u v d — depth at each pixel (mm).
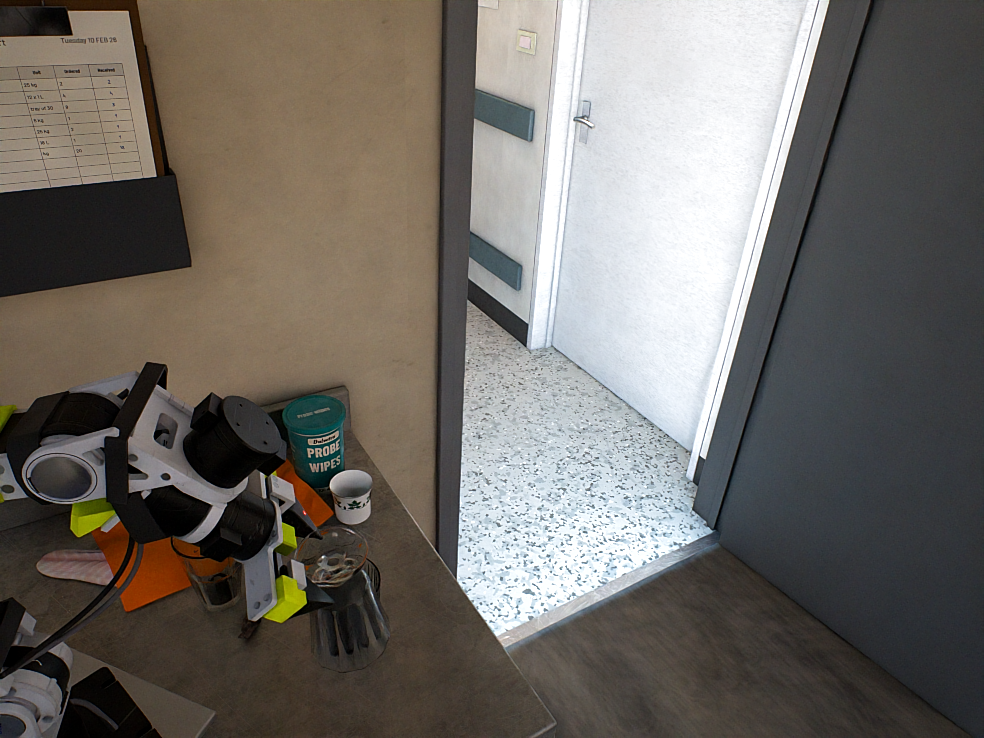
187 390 1032
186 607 871
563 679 1775
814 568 1928
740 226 2153
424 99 1008
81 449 467
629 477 2461
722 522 2225
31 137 750
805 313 1737
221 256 964
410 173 1052
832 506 1827
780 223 1784
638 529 2244
